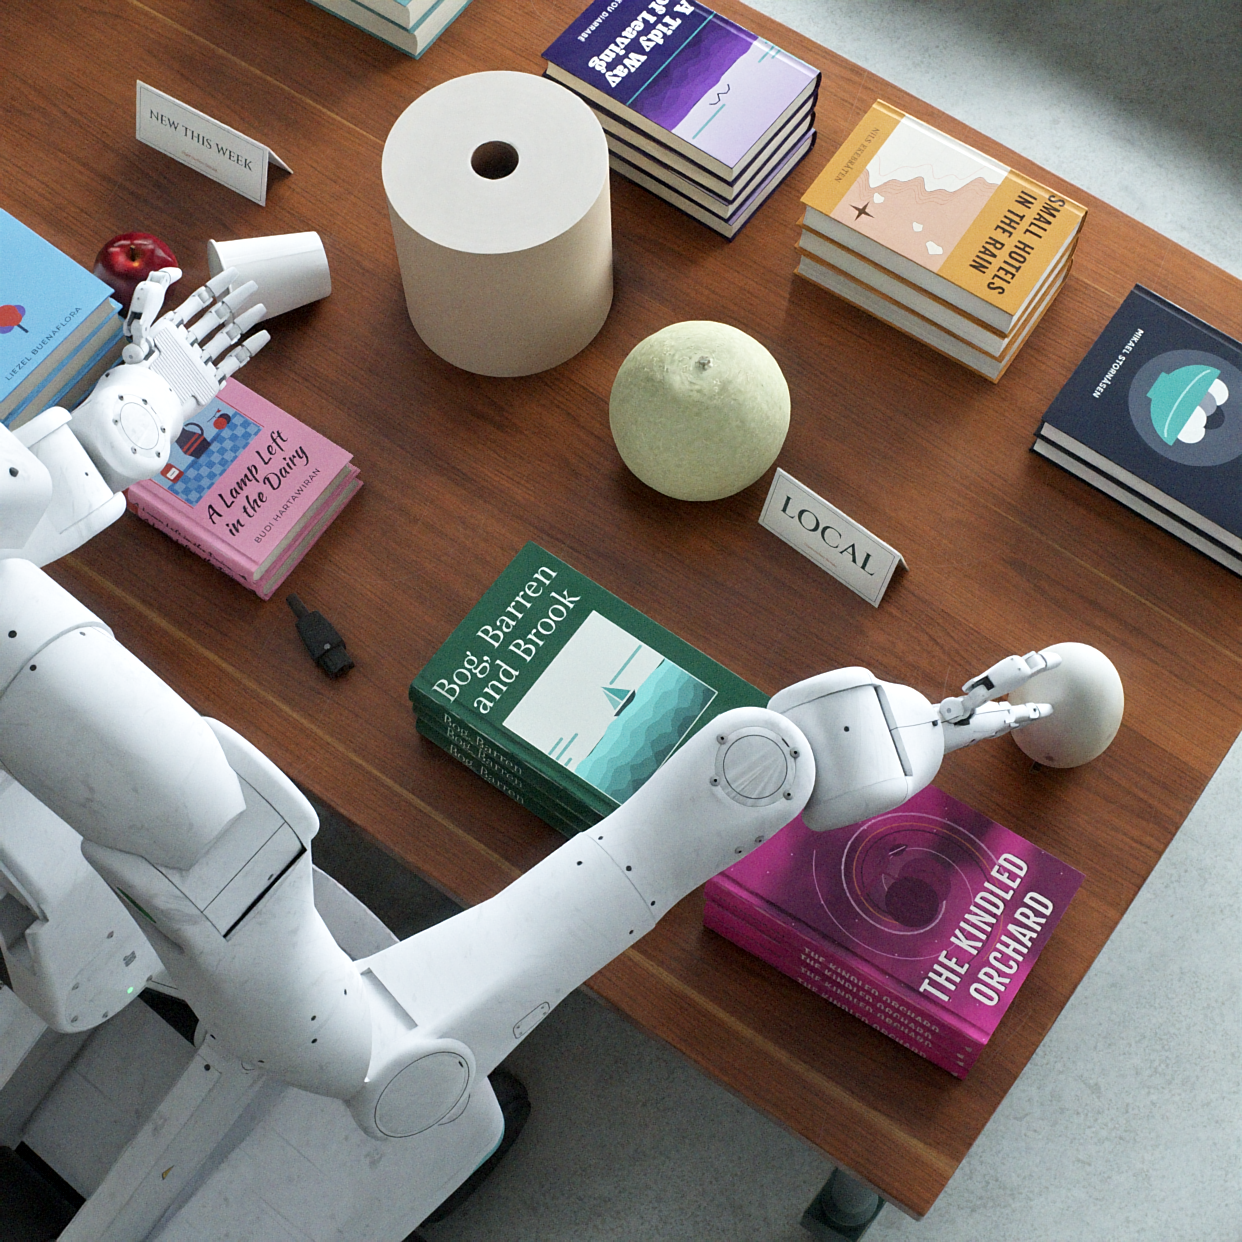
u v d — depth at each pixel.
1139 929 2.539
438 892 2.578
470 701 1.728
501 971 1.391
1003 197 1.912
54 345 1.900
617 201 2.058
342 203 2.065
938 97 3.033
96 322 1.936
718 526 1.916
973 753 1.824
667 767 1.446
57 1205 2.017
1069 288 2.009
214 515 1.871
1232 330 1.987
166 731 1.164
